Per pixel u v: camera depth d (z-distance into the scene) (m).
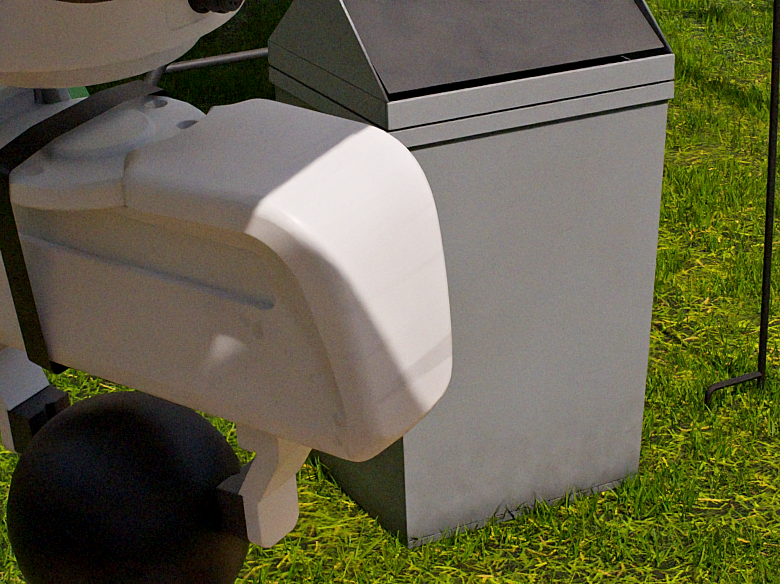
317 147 0.471
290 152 0.469
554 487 2.288
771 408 2.509
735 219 3.216
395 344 0.466
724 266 3.018
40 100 0.536
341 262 0.448
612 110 2.141
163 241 0.485
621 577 2.141
